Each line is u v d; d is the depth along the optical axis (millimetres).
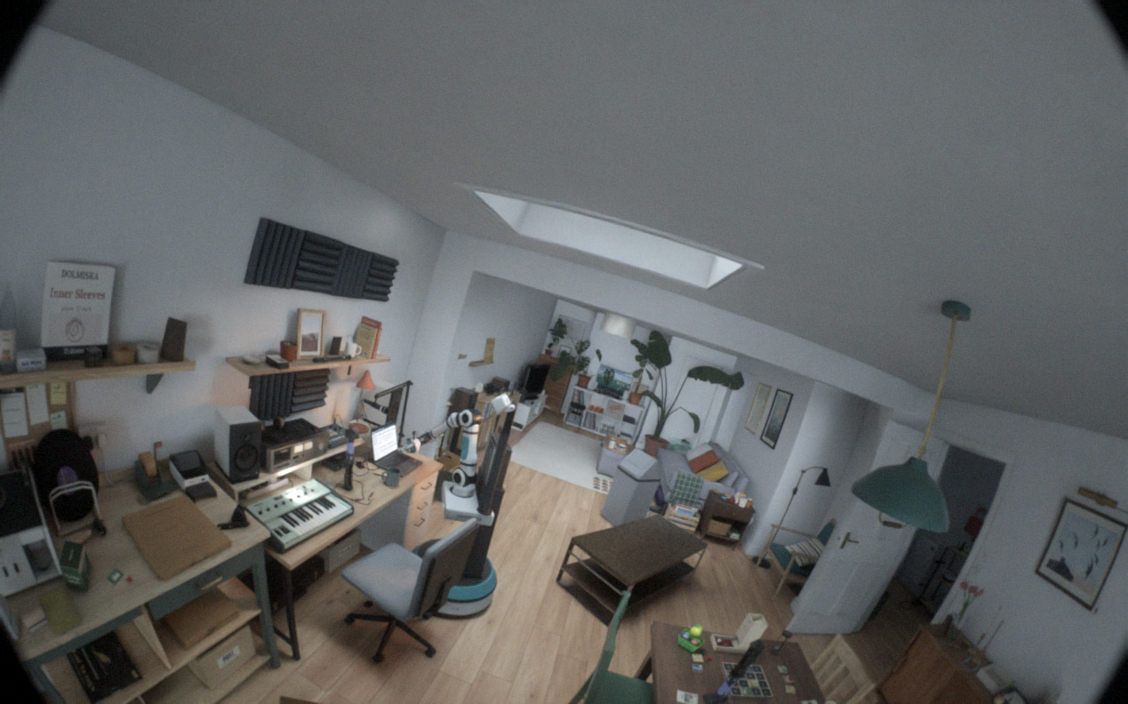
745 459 5200
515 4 424
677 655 1334
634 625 2437
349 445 1793
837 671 1155
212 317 1197
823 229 844
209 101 804
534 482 4584
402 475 2216
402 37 537
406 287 2754
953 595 1520
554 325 8557
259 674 998
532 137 921
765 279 1541
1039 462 1173
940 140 338
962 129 286
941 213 493
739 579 3381
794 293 1567
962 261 585
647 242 2237
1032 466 1232
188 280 1024
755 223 1006
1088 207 160
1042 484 1085
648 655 1500
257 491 1398
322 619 1570
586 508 4287
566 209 1481
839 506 3642
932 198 473
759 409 5287
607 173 1032
